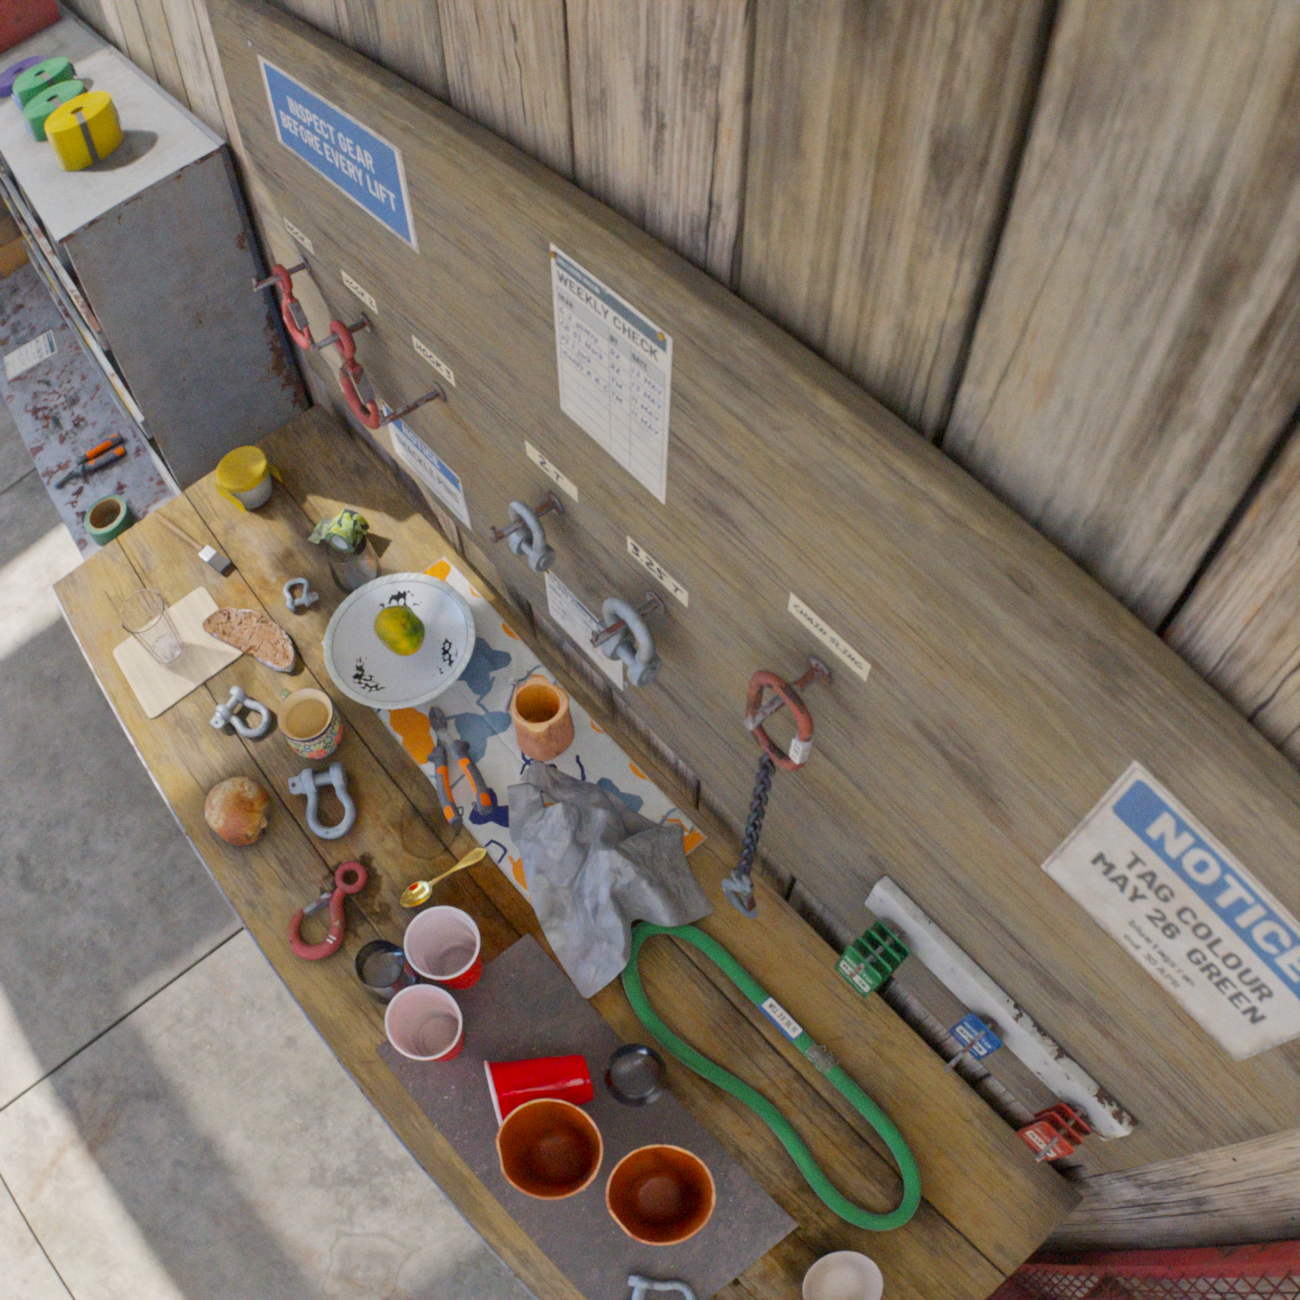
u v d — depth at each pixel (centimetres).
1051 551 62.2
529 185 80.9
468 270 100.0
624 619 108.8
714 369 77.1
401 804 149.8
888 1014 135.1
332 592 167.7
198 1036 215.5
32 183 144.9
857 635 83.8
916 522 68.9
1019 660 68.5
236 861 144.7
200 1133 203.9
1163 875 68.0
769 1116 126.4
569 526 119.9
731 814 146.6
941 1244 118.7
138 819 241.8
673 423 86.9
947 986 107.3
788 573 86.8
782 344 70.5
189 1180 198.0
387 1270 191.1
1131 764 64.6
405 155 95.0
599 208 78.2
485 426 122.2
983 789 81.8
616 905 135.5
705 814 156.1
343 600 166.9
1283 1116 70.2
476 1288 190.1
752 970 138.3
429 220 99.9
